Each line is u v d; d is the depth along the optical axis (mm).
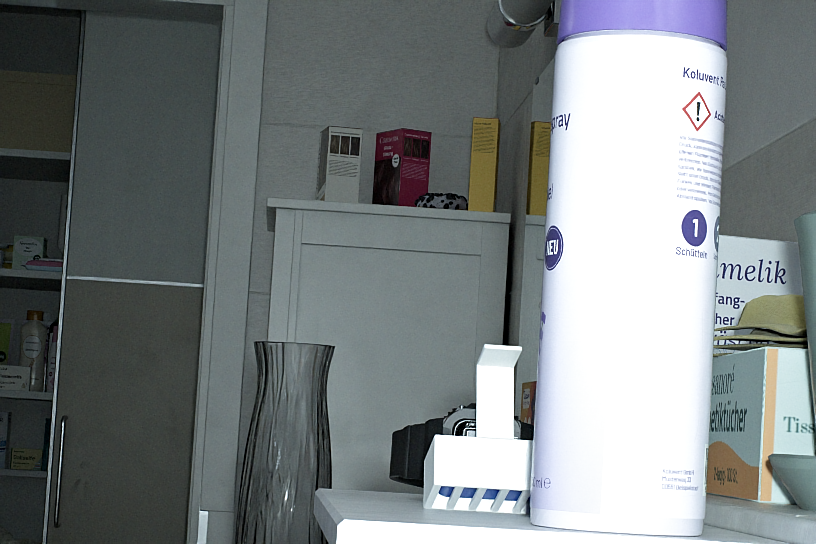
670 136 673
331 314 3195
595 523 664
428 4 3653
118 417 5014
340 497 865
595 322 670
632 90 674
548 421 680
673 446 668
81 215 5045
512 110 3378
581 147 680
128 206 5054
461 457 768
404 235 3207
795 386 896
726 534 715
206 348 3595
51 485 4991
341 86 3632
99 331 5026
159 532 4999
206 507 3547
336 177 3457
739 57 1719
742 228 1621
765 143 1605
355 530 643
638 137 672
